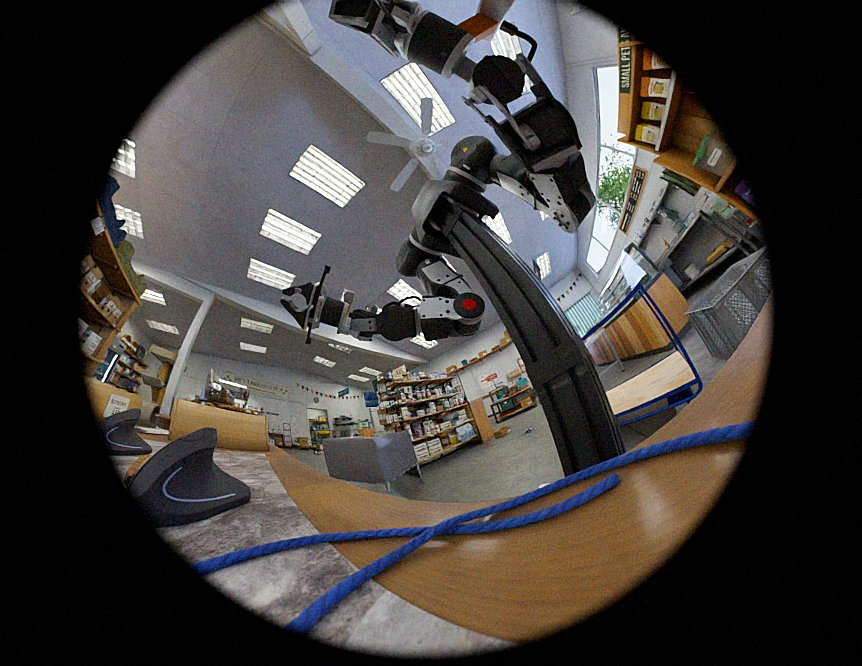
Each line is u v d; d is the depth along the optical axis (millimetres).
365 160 1711
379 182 2138
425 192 328
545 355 140
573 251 4615
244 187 1016
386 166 1923
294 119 703
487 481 888
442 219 332
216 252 1353
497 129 107
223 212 1026
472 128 1552
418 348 7224
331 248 2859
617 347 1586
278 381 5547
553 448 901
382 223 2875
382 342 6311
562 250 4529
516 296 177
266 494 54
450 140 1303
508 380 5846
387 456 1055
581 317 4775
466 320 297
